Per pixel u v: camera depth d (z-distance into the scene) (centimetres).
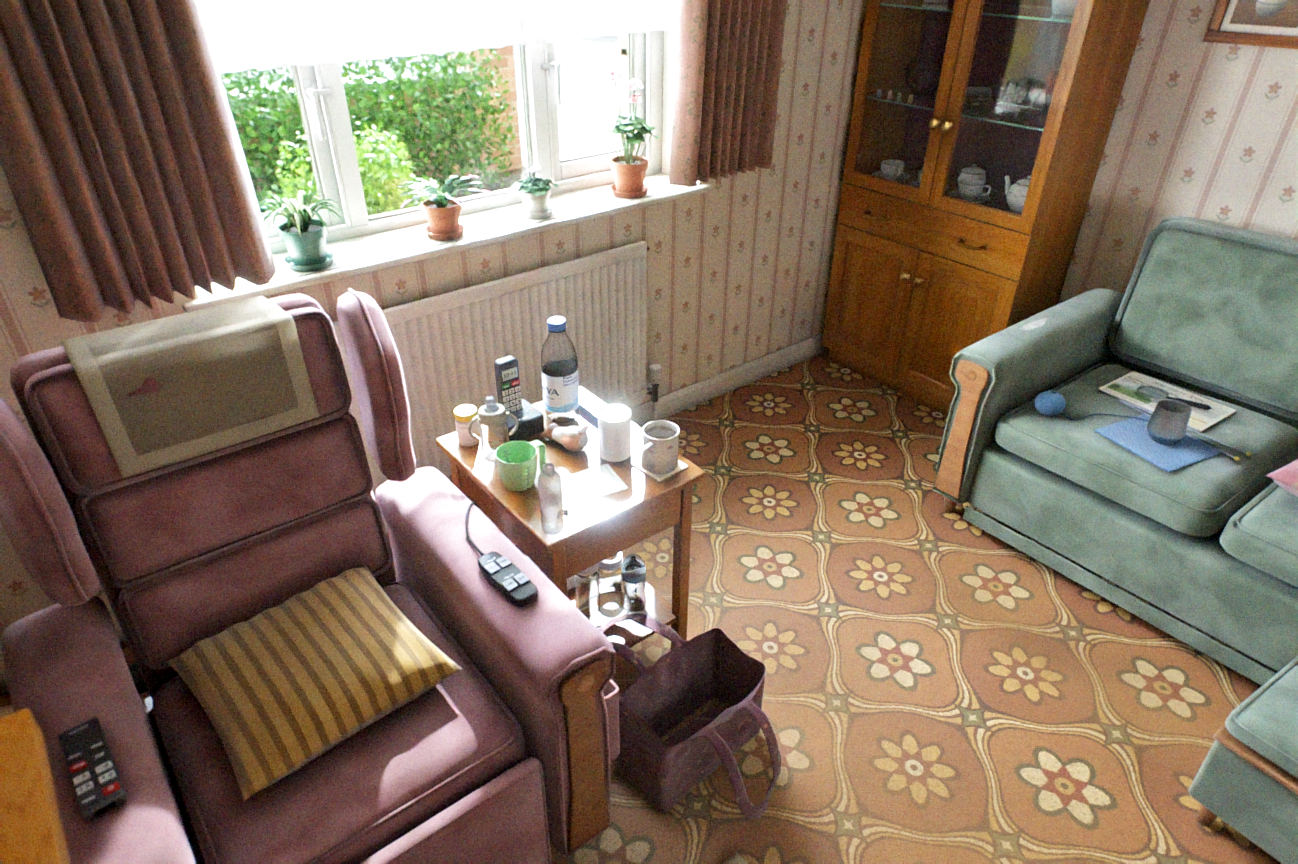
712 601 241.3
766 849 179.1
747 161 282.6
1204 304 245.9
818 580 248.8
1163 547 219.6
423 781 139.1
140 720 133.1
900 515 275.2
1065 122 258.3
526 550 183.5
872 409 332.4
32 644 143.0
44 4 156.9
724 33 254.9
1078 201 285.3
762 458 303.1
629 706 186.7
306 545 165.5
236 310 155.4
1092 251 296.1
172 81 173.6
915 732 204.0
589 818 162.3
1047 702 212.0
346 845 131.8
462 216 259.1
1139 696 214.0
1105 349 280.4
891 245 319.0
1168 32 258.6
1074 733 204.4
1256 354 238.5
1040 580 249.5
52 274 179.2
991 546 262.3
